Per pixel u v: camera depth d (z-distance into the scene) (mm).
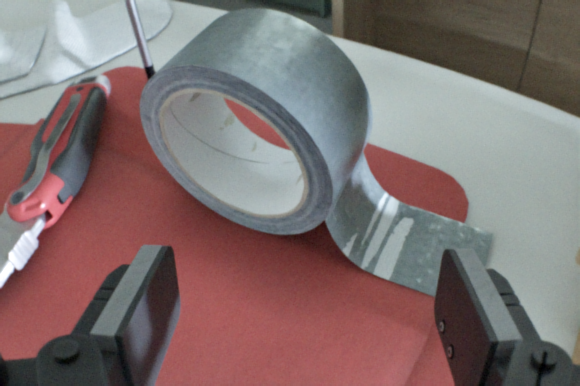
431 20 790
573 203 211
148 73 277
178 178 211
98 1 388
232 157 219
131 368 86
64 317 188
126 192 231
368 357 170
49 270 204
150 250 111
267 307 187
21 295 195
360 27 712
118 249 209
